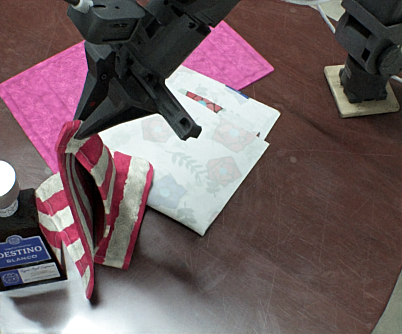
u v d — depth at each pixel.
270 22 0.956
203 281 0.731
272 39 0.937
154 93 0.548
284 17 0.963
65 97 0.865
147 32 0.541
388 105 0.863
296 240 0.761
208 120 0.845
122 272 0.734
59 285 0.723
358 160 0.824
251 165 0.814
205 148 0.823
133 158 0.792
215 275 0.735
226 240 0.759
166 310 0.711
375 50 0.749
